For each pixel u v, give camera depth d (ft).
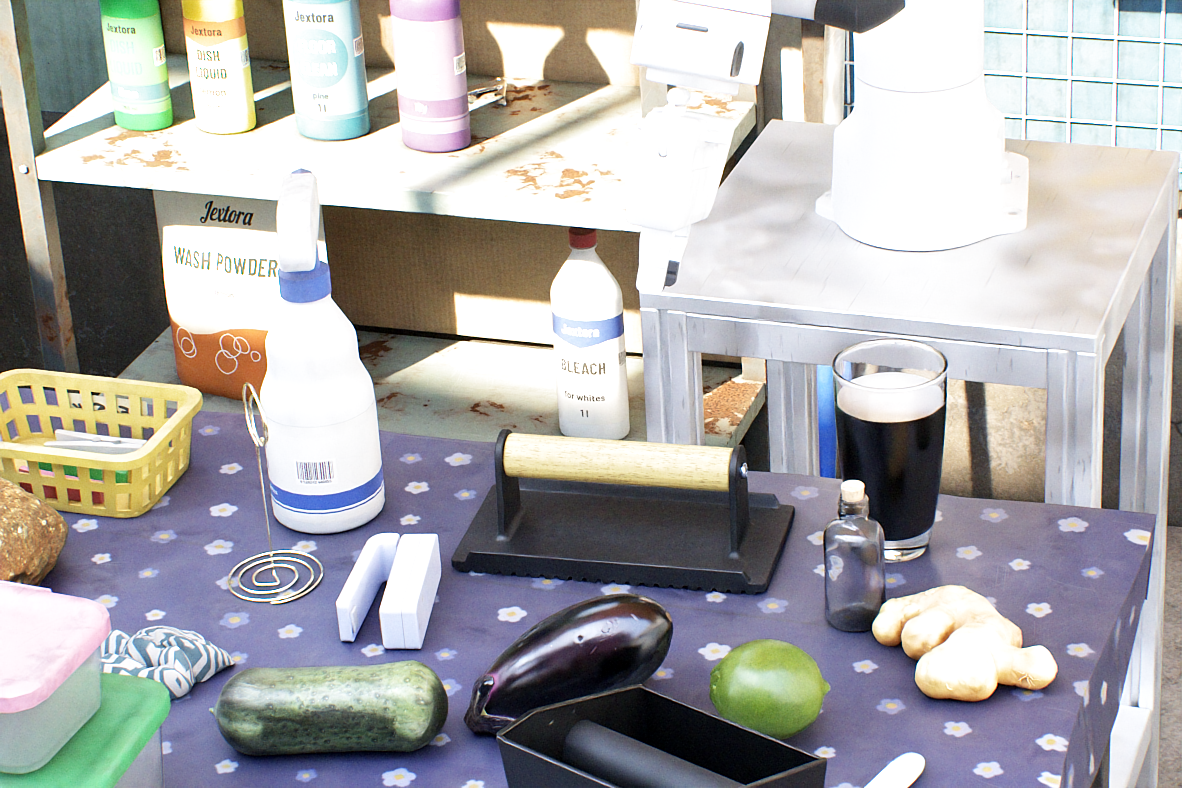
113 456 6.995
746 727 5.571
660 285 6.597
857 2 6.758
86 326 13.009
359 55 11.108
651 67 6.578
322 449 6.867
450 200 10.745
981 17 8.367
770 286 8.361
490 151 11.054
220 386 11.973
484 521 6.933
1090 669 6.306
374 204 10.856
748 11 6.550
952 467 11.944
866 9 6.775
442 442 7.354
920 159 8.429
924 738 6.103
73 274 12.905
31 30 12.405
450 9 10.820
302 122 11.234
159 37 11.269
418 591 6.511
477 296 12.220
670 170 6.387
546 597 6.676
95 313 12.962
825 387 10.945
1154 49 10.726
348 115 11.173
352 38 11.057
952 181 8.466
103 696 5.968
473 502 7.078
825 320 8.226
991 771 5.987
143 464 7.001
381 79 11.766
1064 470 8.195
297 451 6.875
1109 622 6.465
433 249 12.186
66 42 12.376
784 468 9.868
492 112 11.395
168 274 11.837
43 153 11.273
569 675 6.026
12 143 11.238
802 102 11.433
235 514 7.089
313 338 6.791
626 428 11.508
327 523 6.956
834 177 8.684
